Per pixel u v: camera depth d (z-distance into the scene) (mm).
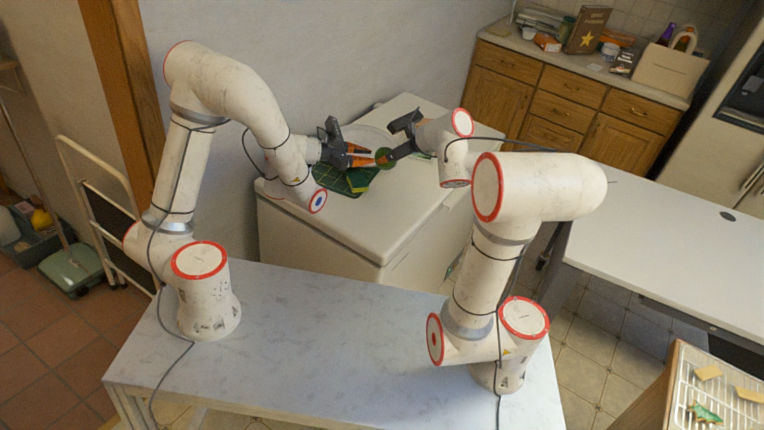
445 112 2082
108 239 1872
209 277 989
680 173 2481
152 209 1036
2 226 2168
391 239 1404
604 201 1946
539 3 3157
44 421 1670
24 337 1895
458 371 1139
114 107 1178
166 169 1002
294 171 1122
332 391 1053
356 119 2079
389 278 1496
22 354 1841
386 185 1606
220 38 1249
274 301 1217
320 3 1523
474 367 1124
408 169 1699
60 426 1665
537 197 713
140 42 1053
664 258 1719
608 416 2006
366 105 2098
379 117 1960
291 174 1126
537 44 2783
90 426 1679
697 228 1895
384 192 1574
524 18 3027
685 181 2488
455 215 1900
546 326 1017
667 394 1071
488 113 3097
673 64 2433
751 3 2579
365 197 1539
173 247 1036
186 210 1051
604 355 2248
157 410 1753
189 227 1073
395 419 1025
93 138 1629
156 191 1025
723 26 2685
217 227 1600
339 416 1012
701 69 2381
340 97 1884
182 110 951
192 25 1159
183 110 950
